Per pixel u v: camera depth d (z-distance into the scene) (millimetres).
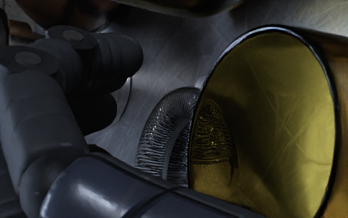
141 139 420
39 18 485
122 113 489
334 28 318
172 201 116
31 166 125
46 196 119
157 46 461
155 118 411
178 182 410
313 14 332
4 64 148
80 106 211
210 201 117
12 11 1335
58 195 117
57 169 122
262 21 366
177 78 432
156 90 453
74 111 209
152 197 116
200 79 408
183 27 435
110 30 528
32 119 133
